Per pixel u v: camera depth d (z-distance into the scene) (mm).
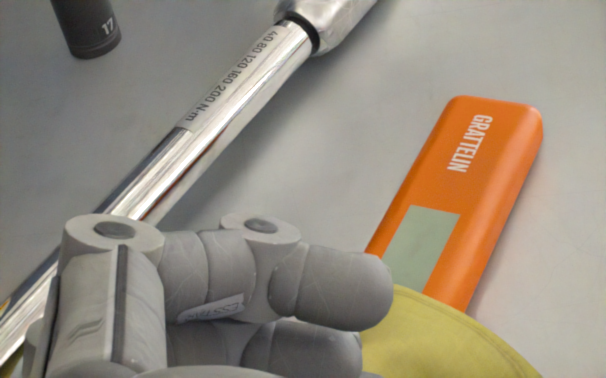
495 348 321
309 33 464
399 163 420
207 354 194
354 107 452
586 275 359
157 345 145
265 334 200
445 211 367
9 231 434
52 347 180
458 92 446
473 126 397
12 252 424
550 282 360
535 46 460
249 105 431
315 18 460
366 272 189
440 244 355
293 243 191
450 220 363
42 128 484
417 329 304
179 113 472
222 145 420
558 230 377
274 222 199
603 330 341
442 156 388
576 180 394
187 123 415
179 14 535
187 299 179
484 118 400
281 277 189
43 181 454
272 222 197
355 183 416
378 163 422
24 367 184
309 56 474
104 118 480
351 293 188
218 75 489
